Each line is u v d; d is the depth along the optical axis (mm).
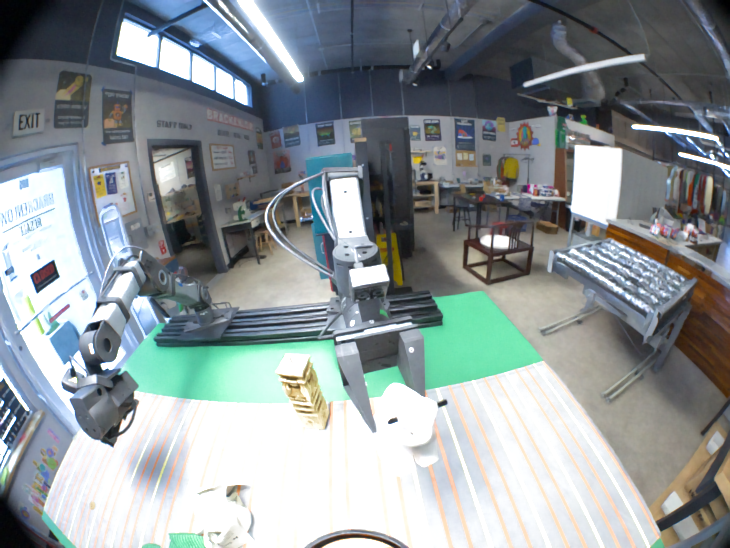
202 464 340
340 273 326
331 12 2340
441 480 339
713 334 730
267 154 5764
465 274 3040
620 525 139
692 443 481
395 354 324
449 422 451
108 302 267
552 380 495
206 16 1525
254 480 334
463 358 616
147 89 1464
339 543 216
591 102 3289
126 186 1531
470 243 2930
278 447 409
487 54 3435
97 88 771
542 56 3296
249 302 2768
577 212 2781
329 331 697
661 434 705
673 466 469
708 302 813
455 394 515
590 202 2490
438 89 5433
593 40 1937
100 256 1266
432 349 661
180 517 217
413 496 317
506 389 503
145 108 1543
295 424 464
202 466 336
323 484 342
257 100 4863
